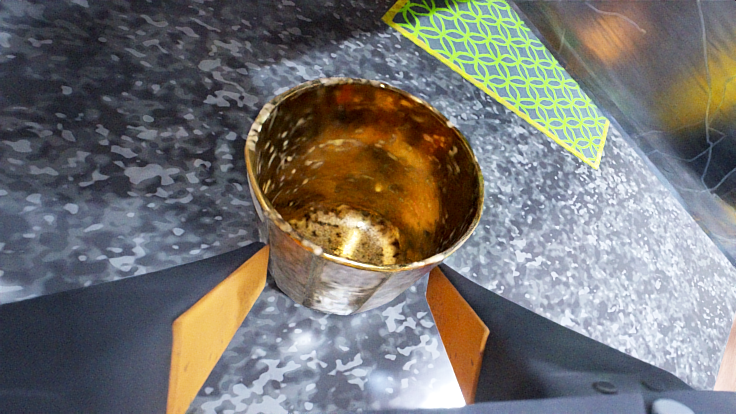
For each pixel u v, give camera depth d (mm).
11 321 56
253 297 123
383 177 198
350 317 206
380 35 278
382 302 183
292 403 181
